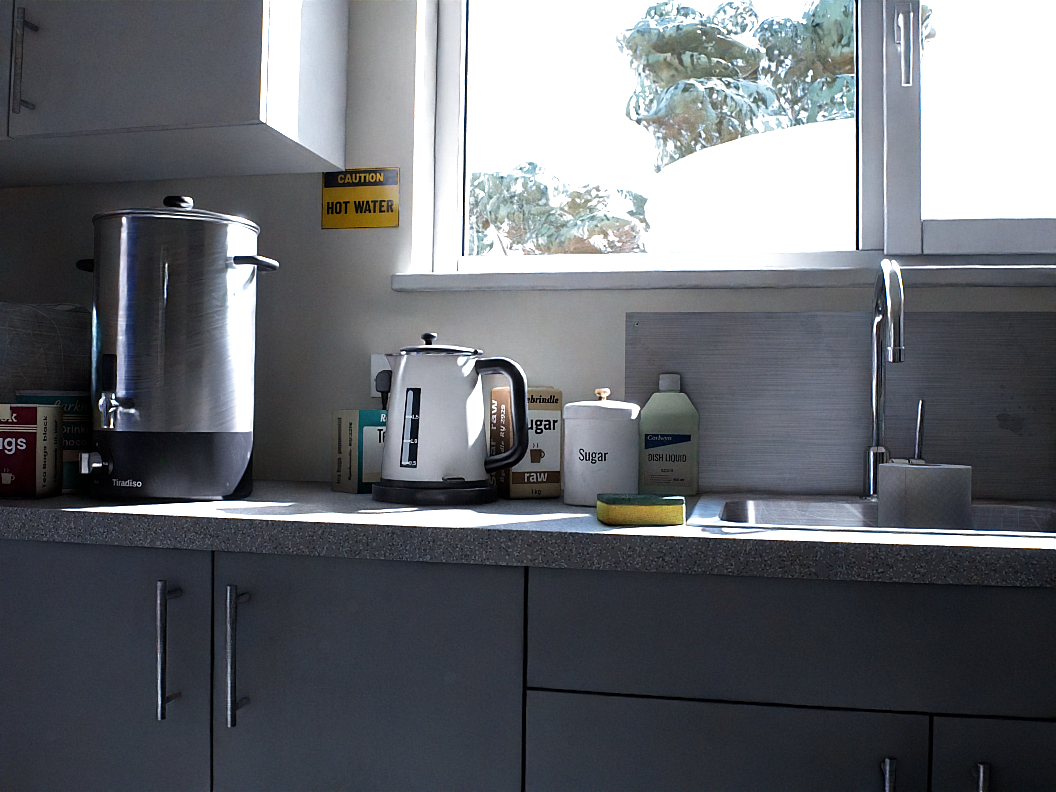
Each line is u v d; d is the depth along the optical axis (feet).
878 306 5.093
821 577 3.470
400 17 5.982
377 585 3.943
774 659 3.626
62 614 4.236
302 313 6.080
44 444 4.565
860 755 3.557
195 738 4.097
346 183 6.030
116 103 5.146
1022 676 3.448
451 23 6.310
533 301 5.786
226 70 5.018
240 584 4.064
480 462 4.745
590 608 3.768
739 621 3.654
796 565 3.489
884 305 5.088
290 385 6.089
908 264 5.721
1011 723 3.453
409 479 4.627
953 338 5.305
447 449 4.634
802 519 5.065
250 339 4.821
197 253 4.536
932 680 3.511
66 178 6.254
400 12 5.983
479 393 4.811
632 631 3.734
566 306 5.746
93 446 4.578
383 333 5.971
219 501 4.607
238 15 5.010
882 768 3.497
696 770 3.676
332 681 3.976
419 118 6.030
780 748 3.615
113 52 5.156
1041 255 5.571
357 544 3.824
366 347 5.991
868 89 5.780
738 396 5.534
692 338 5.591
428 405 4.647
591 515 4.253
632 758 3.726
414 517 4.064
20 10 5.119
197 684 4.098
